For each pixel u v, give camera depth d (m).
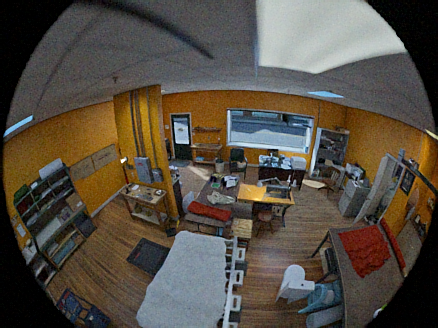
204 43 0.618
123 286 1.588
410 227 0.904
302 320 1.049
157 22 0.297
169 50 0.666
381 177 2.185
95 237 2.428
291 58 0.754
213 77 1.951
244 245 2.568
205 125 5.854
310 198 4.000
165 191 2.984
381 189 2.326
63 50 0.178
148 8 0.218
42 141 1.400
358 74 0.562
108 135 3.584
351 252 1.321
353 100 1.897
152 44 0.524
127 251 2.351
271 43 0.565
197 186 4.789
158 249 2.377
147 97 2.192
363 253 1.197
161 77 1.559
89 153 2.956
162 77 1.571
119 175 4.211
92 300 0.990
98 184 3.332
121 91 2.070
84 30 0.167
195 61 0.997
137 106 2.304
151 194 2.862
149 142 2.616
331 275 1.489
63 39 0.121
